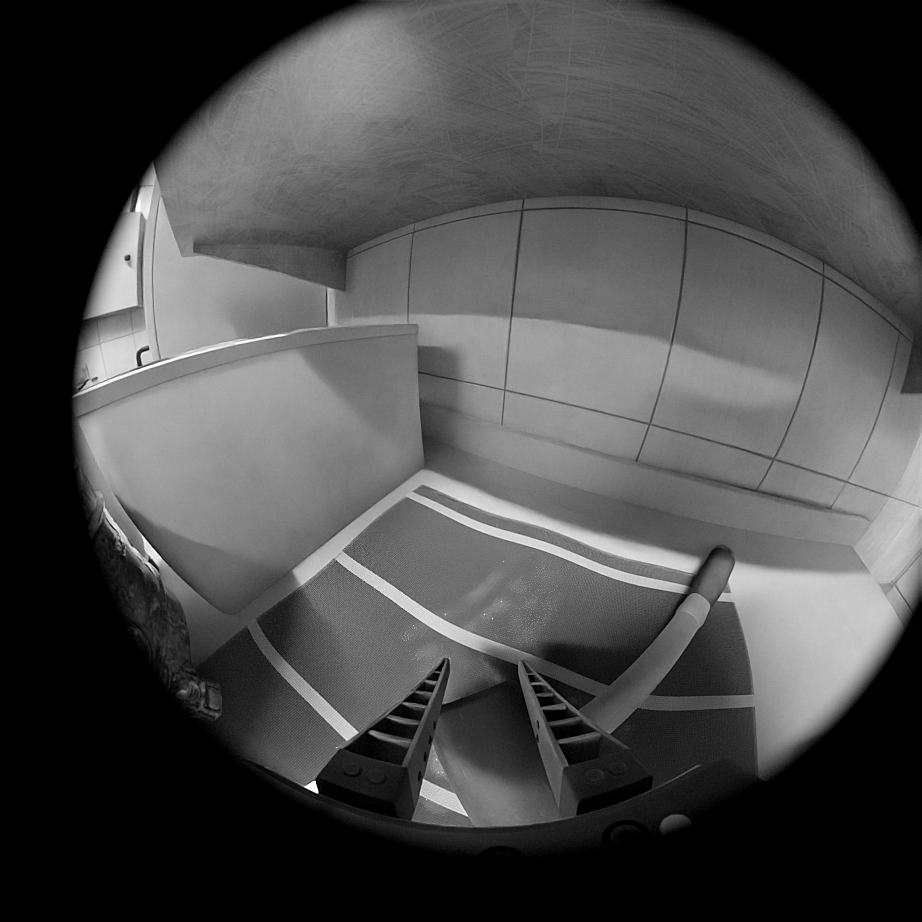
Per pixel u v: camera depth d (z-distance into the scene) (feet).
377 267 1.123
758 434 0.630
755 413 0.618
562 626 0.438
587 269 0.734
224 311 0.694
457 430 1.168
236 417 0.276
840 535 0.384
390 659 0.301
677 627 0.329
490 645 0.383
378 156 0.354
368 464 0.697
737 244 0.455
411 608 0.437
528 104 0.222
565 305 0.817
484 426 1.086
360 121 0.197
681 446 0.800
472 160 0.447
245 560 0.272
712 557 0.525
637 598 0.499
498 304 0.922
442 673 0.208
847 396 0.353
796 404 0.513
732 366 0.619
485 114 0.256
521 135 0.332
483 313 0.964
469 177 0.544
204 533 0.182
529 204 0.709
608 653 0.359
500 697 0.189
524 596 0.519
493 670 0.325
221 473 0.243
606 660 0.342
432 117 0.247
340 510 0.596
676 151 0.256
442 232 0.893
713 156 0.213
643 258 0.637
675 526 0.769
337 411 0.549
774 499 0.604
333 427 0.545
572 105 0.210
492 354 1.015
